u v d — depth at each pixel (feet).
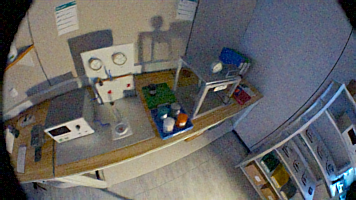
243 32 3.894
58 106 1.222
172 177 3.958
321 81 1.833
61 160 1.067
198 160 4.683
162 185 3.648
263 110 4.247
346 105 1.014
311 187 1.672
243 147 5.557
